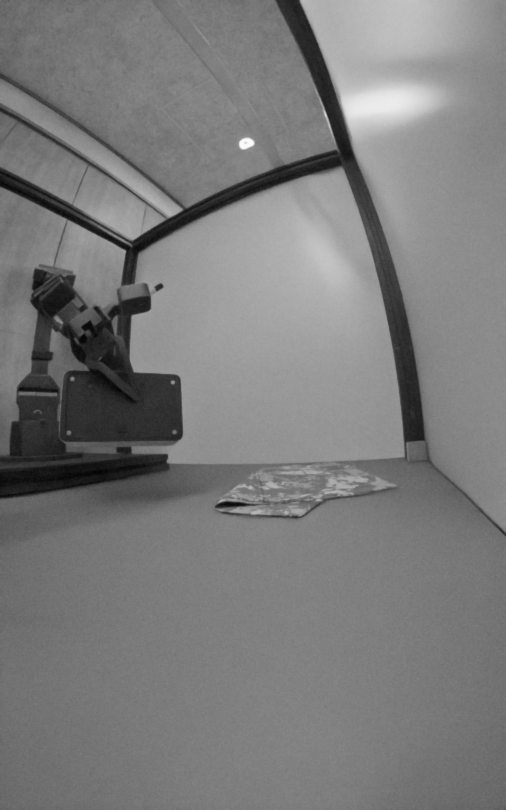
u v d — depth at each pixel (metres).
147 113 0.760
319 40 0.211
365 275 0.576
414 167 0.172
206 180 1.289
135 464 0.550
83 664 0.057
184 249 0.825
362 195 0.549
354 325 0.585
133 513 0.261
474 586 0.086
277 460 0.646
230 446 0.702
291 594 0.113
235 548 0.174
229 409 0.709
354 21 0.081
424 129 0.114
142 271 0.913
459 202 0.121
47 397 0.488
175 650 0.073
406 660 0.058
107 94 0.591
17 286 0.633
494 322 0.127
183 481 0.463
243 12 0.326
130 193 1.074
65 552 0.149
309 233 0.639
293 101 0.788
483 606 0.071
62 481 0.389
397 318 0.516
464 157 0.089
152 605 0.102
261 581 0.128
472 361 0.179
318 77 0.323
